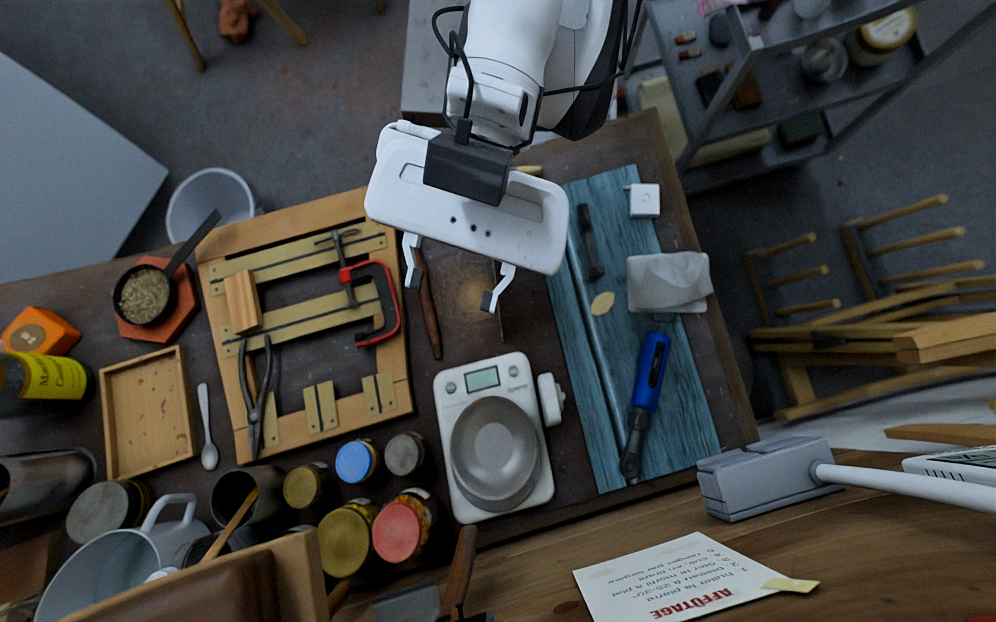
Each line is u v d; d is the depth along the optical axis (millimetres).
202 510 859
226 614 279
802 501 590
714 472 596
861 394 1421
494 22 467
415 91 1033
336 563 745
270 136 1970
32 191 1467
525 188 483
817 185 1882
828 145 1764
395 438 801
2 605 832
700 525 617
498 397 804
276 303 926
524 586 587
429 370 896
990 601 336
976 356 1077
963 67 1950
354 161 1942
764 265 1773
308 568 325
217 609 280
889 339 1189
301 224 931
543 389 813
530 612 496
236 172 1944
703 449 857
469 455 825
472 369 871
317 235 924
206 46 2051
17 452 886
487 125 476
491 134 477
